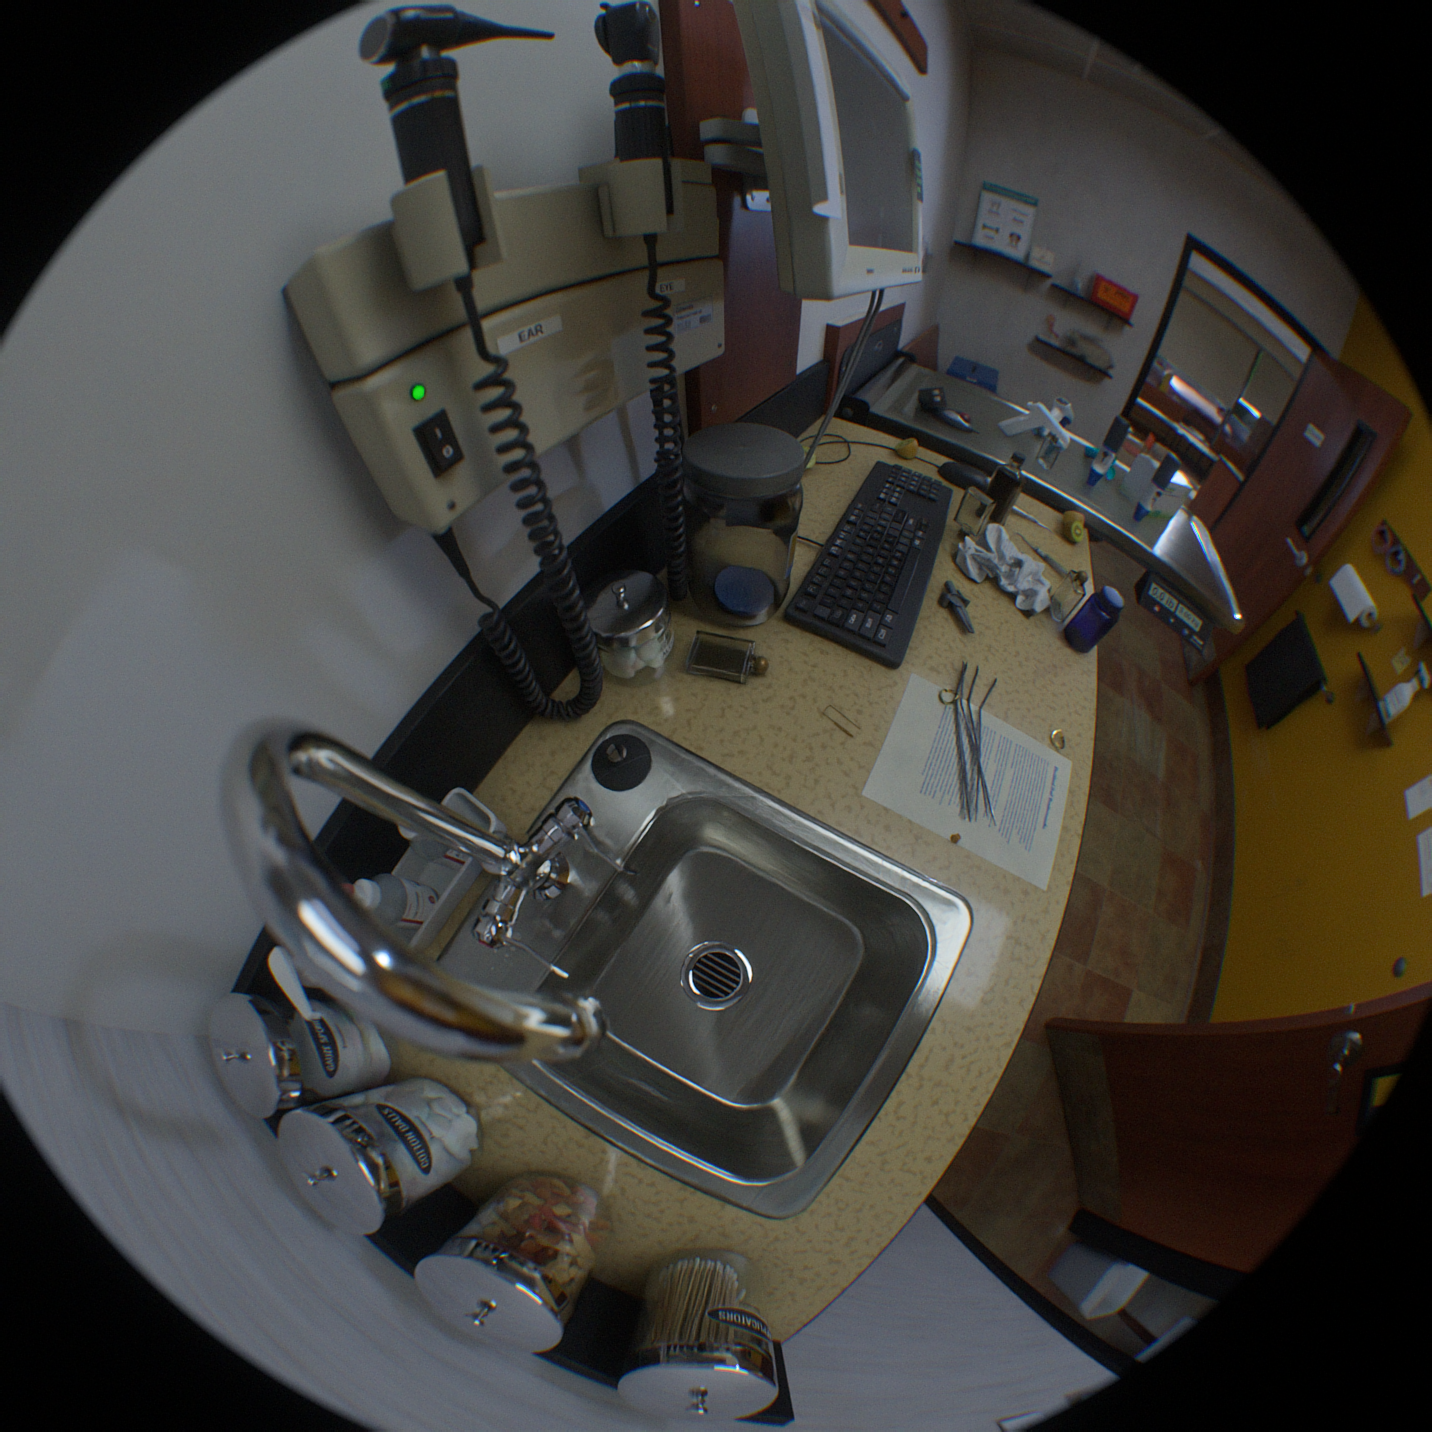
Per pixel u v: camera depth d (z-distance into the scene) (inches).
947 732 17.47
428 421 6.67
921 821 15.74
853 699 18.44
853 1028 14.71
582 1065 13.38
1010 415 34.67
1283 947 17.16
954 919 13.76
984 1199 24.36
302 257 3.22
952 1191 26.19
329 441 6.78
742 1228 8.52
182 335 2.18
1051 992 37.37
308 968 2.34
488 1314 2.88
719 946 19.17
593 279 8.03
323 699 9.90
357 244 3.08
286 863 2.54
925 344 55.62
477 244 4.06
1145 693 56.64
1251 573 38.30
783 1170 9.96
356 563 9.18
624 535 18.22
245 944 8.67
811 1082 14.25
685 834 19.55
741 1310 4.70
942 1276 9.47
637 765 16.94
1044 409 26.81
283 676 8.43
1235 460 91.17
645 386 11.44
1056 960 39.26
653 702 18.75
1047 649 19.45
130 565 3.59
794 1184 9.39
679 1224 8.70
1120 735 53.20
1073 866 14.12
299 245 2.93
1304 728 24.95
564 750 17.84
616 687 19.18
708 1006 17.80
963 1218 23.41
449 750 14.81
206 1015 6.78
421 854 14.87
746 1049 16.74
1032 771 16.33
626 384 10.76
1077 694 18.06
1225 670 49.53
